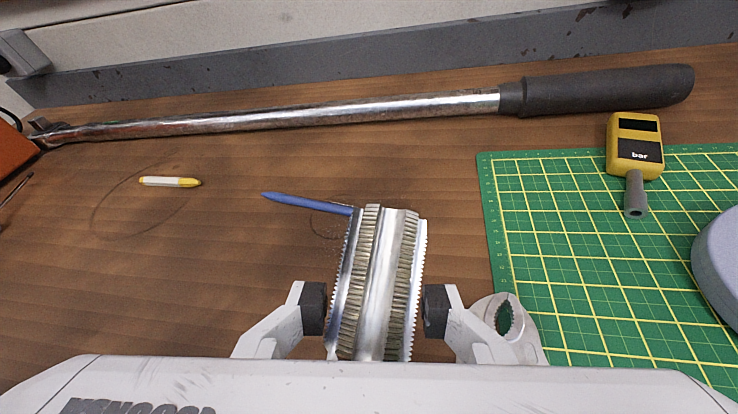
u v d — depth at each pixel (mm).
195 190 401
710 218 253
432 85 482
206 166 435
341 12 490
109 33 575
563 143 345
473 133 384
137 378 82
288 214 343
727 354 191
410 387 81
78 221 399
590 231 263
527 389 81
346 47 503
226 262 311
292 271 290
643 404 77
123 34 572
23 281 342
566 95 348
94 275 330
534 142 354
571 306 225
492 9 458
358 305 123
